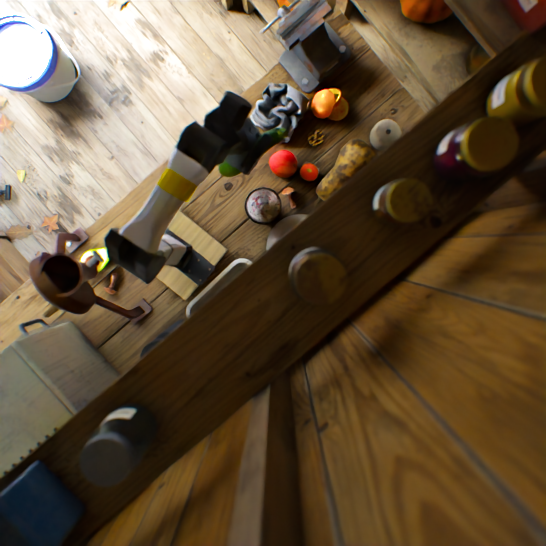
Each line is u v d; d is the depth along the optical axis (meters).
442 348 0.553
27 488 0.687
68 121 2.097
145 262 0.772
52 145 2.102
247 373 0.745
